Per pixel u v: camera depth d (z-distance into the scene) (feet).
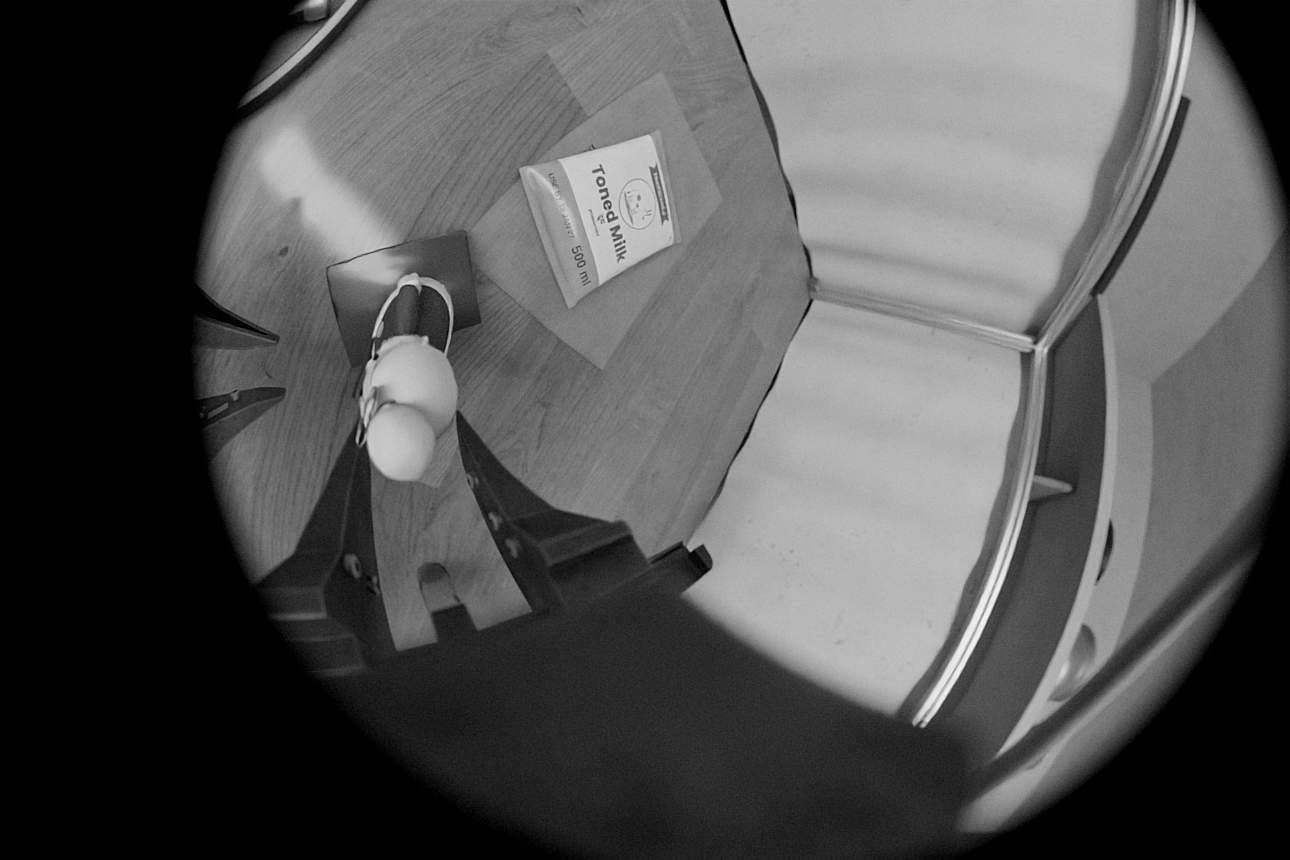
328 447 0.355
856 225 2.075
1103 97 0.589
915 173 1.517
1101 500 1.992
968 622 1.172
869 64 1.133
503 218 0.725
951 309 2.250
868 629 1.429
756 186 1.753
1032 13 0.543
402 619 0.450
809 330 2.755
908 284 2.317
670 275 1.382
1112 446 2.206
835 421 2.284
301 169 0.204
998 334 1.995
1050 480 2.841
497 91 0.579
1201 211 1.176
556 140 0.791
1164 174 1.402
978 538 1.508
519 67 0.597
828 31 1.073
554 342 0.984
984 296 1.973
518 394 0.897
